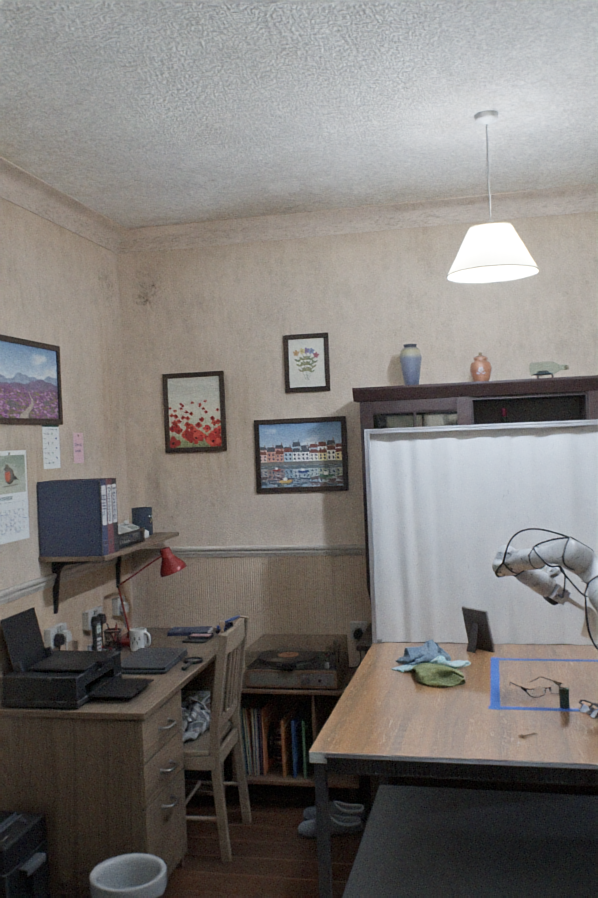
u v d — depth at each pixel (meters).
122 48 2.435
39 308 3.738
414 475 3.682
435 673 3.076
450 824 3.279
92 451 4.193
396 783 3.838
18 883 2.946
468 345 4.210
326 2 2.224
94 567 4.135
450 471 3.641
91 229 4.236
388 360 4.291
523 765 2.296
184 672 3.621
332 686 3.928
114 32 2.339
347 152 3.403
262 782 4.009
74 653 3.473
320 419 4.349
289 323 4.393
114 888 2.798
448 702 2.848
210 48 2.457
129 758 3.114
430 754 2.393
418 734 2.556
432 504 3.669
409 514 3.690
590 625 2.991
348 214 4.274
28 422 3.575
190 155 3.364
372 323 4.305
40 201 3.740
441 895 2.778
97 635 3.859
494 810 3.385
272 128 3.108
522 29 2.418
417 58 2.577
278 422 4.394
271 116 2.992
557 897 2.739
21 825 3.045
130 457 4.583
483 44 2.502
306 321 4.374
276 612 4.429
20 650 3.364
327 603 4.374
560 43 2.515
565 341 4.115
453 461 3.640
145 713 3.104
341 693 3.915
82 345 4.131
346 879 3.354
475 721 2.651
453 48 2.520
